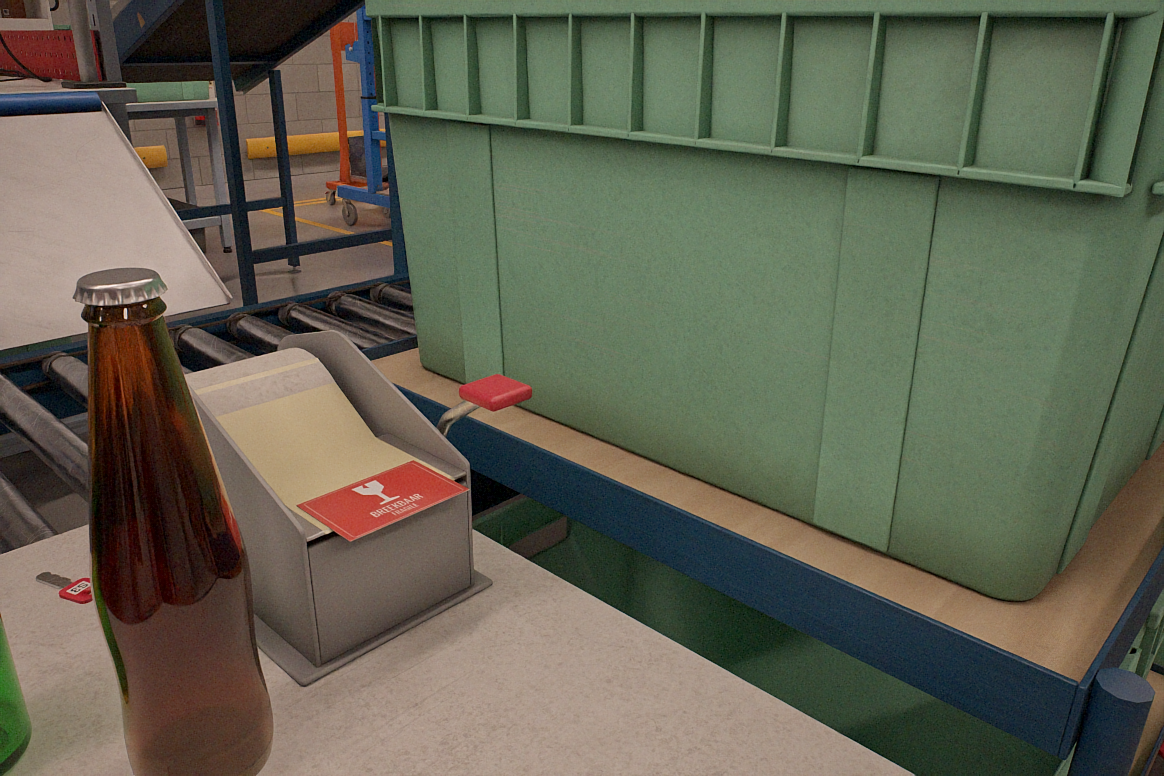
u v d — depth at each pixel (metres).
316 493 0.474
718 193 0.536
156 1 2.836
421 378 0.802
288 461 0.504
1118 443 0.533
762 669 1.104
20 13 3.529
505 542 1.013
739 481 0.595
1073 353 0.425
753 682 1.119
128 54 3.128
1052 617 0.480
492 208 0.681
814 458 0.547
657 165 0.561
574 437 0.689
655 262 0.587
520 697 0.445
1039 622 0.476
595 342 0.650
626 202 0.589
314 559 0.438
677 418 0.617
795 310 0.524
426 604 0.504
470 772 0.399
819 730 0.426
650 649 0.482
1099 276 0.407
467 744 0.415
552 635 0.492
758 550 0.524
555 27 0.584
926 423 0.488
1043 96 0.398
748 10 0.476
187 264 1.616
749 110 0.504
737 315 0.554
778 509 0.581
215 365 1.386
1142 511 0.592
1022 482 0.460
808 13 0.454
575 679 0.458
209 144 4.169
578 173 0.610
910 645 0.468
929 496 0.500
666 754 0.411
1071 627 0.472
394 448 0.527
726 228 0.540
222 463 0.473
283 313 1.616
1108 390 0.453
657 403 0.626
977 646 0.442
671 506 0.565
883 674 0.986
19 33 2.234
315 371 0.556
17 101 1.667
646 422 0.639
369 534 0.460
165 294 1.551
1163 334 0.532
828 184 0.485
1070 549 0.506
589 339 0.654
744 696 0.448
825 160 0.468
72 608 0.507
